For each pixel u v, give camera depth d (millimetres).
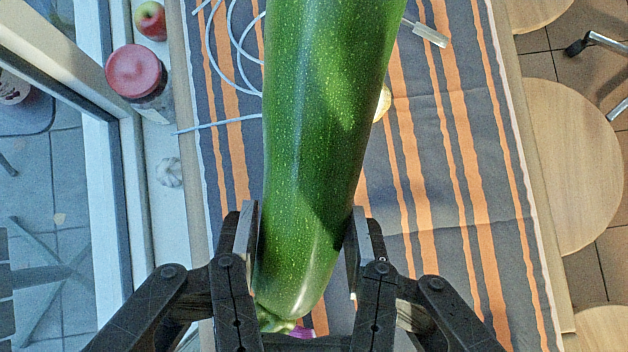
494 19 447
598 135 754
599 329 709
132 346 120
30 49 511
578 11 1582
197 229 412
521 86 437
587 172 746
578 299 1441
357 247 164
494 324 404
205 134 419
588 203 738
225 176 418
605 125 756
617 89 1543
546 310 406
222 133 420
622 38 1570
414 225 414
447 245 413
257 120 425
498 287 409
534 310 406
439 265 410
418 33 432
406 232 414
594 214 735
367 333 123
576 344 404
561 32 1569
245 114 427
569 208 737
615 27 1576
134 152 800
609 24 1577
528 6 785
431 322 150
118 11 837
